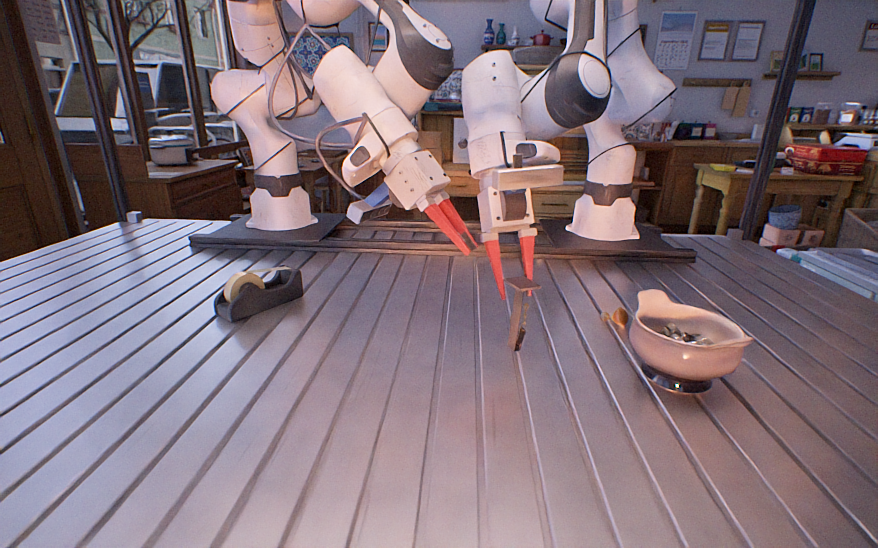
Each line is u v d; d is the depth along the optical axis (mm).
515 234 1342
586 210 1185
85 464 476
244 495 449
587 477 471
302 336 762
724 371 574
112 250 1140
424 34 666
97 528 413
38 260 1062
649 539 404
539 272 1042
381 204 757
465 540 400
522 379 642
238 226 1235
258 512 424
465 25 4429
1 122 2138
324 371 647
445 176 705
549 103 650
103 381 615
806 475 490
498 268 688
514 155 583
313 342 724
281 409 566
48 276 969
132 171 2488
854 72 4415
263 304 819
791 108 4467
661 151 4383
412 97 720
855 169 3163
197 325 771
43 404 567
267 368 651
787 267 1103
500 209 666
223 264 1057
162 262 1063
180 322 781
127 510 424
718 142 4304
